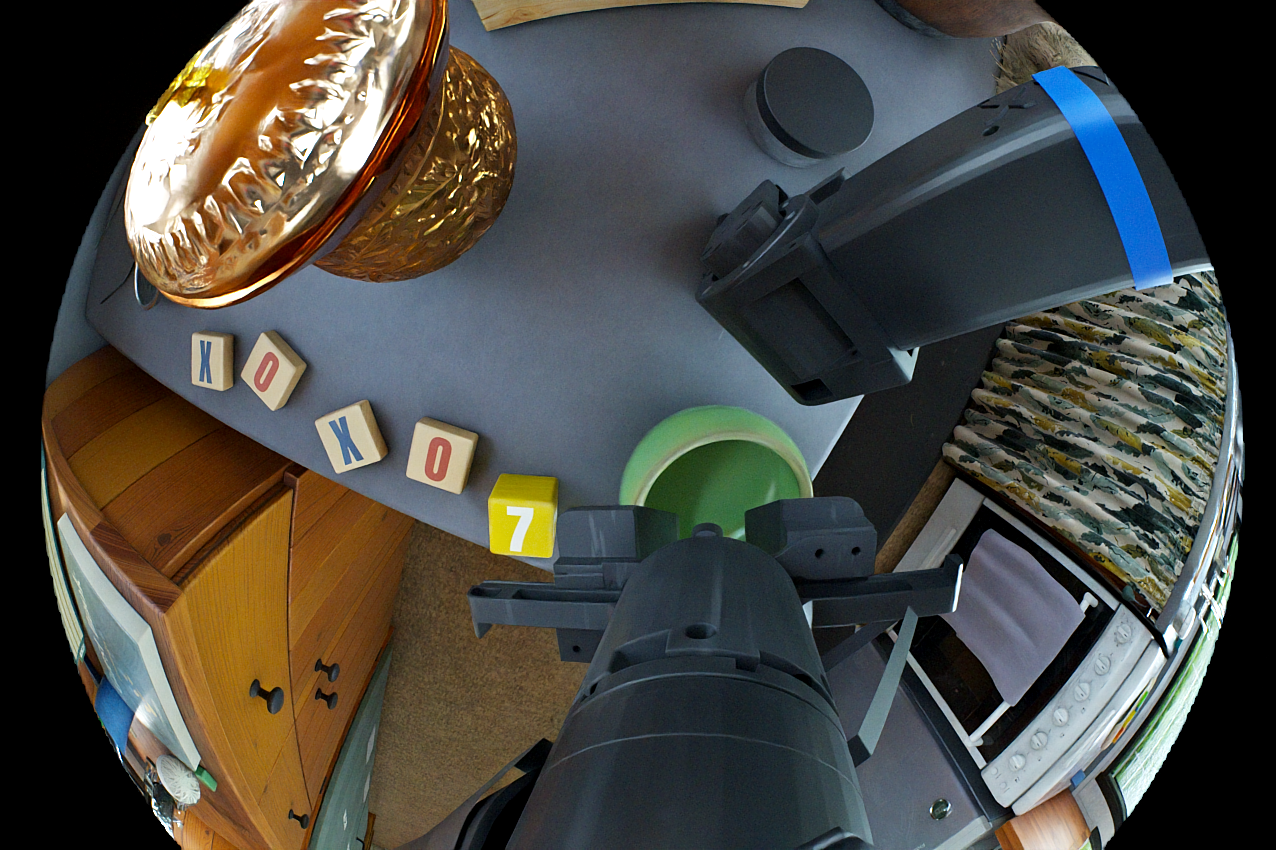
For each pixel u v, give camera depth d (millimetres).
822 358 155
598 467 302
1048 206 66
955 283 102
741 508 314
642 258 255
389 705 1385
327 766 705
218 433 316
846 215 111
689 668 68
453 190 136
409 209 123
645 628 86
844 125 196
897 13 181
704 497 309
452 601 1224
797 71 183
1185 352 429
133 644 131
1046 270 79
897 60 207
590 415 288
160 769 173
